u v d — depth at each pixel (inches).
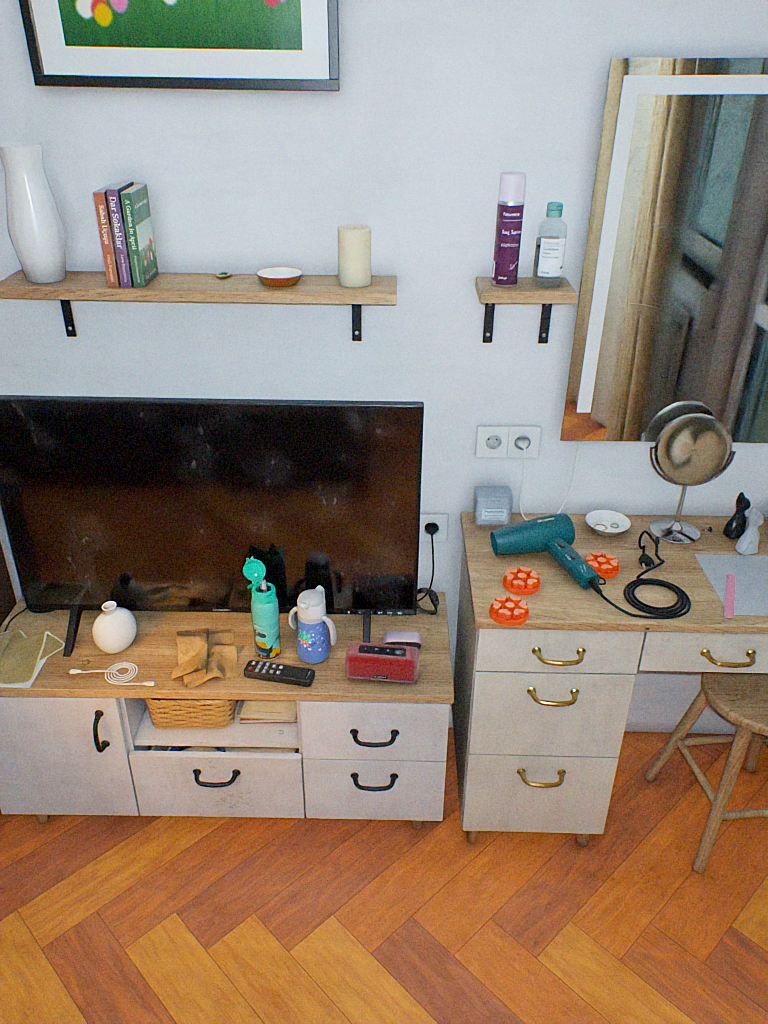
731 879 81.40
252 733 79.71
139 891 79.68
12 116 66.50
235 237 70.77
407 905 78.53
